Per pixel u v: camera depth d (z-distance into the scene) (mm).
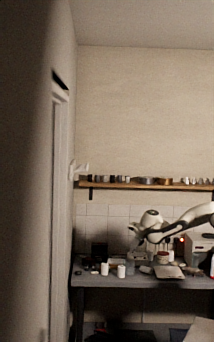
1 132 580
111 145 3000
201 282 2605
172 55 2919
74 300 3163
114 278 2626
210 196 3072
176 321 3208
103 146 3000
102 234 3088
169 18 2081
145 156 3018
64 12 1616
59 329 2229
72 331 3199
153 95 2956
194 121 2990
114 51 2906
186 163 3032
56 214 2126
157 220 2357
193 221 2199
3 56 576
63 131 2078
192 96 2964
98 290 3156
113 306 3178
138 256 2915
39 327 1132
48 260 1326
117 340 2885
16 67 674
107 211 3064
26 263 855
